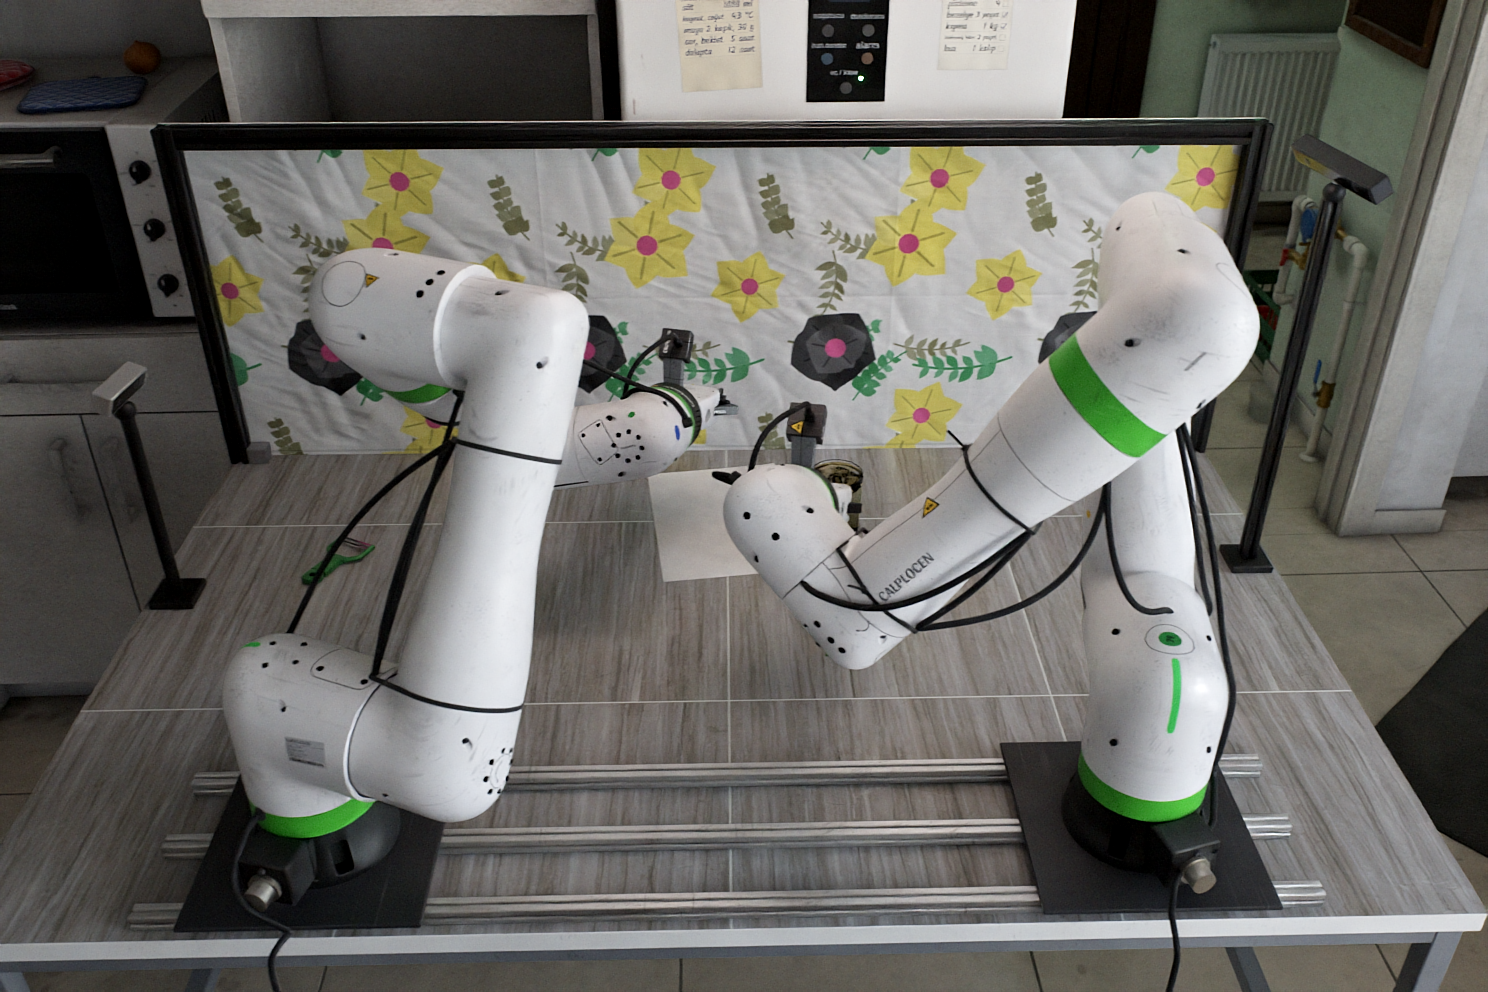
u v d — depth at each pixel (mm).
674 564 1915
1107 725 1345
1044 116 2009
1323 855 1452
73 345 2296
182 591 1837
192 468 2437
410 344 1251
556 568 1907
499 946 1369
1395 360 3055
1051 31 1942
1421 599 3091
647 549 1949
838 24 1920
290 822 1336
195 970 1948
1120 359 1123
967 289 2055
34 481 2435
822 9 1908
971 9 1920
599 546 1955
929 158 1943
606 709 1650
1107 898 1367
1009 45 1950
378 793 1254
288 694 1270
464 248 1996
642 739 1605
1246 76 4747
